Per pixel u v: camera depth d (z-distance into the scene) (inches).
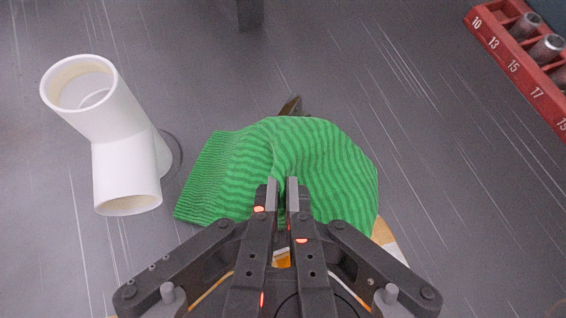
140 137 7.36
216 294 4.57
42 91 5.90
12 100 10.21
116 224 8.88
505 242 9.56
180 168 9.71
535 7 13.82
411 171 10.29
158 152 8.61
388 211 9.67
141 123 7.36
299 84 11.36
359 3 13.34
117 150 6.92
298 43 12.15
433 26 13.13
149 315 4.52
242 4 11.10
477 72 12.28
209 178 9.06
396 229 9.46
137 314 4.44
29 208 8.88
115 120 6.48
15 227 8.65
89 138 6.85
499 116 11.49
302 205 6.79
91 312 7.97
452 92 11.77
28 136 9.75
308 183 8.14
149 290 4.55
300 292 4.26
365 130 10.79
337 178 8.38
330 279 4.88
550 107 11.22
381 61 12.11
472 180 10.33
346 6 13.20
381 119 11.02
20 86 10.44
